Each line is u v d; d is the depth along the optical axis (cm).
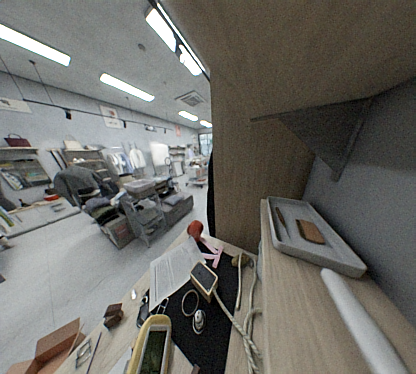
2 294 106.8
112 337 30.2
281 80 12.2
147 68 199.1
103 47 154.3
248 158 43.6
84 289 108.1
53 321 87.1
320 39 7.6
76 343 72.1
